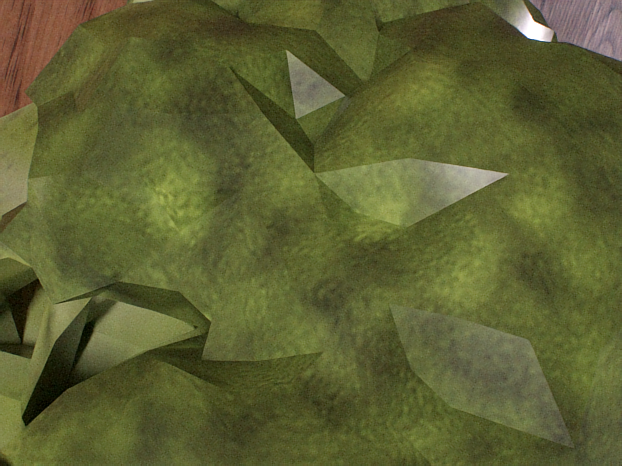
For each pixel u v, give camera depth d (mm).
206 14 123
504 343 104
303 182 112
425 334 104
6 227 119
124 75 115
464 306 104
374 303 104
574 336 105
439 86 113
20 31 354
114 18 122
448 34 123
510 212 107
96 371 145
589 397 105
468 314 104
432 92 113
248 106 114
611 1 1837
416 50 119
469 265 105
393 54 122
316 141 117
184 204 113
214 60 116
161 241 115
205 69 115
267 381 103
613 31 1858
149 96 114
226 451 97
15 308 166
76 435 99
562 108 114
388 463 99
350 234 109
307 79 120
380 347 103
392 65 119
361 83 124
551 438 105
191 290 113
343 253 107
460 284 105
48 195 114
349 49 125
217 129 113
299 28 125
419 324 104
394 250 108
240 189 111
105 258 116
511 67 119
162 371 100
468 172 109
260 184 111
